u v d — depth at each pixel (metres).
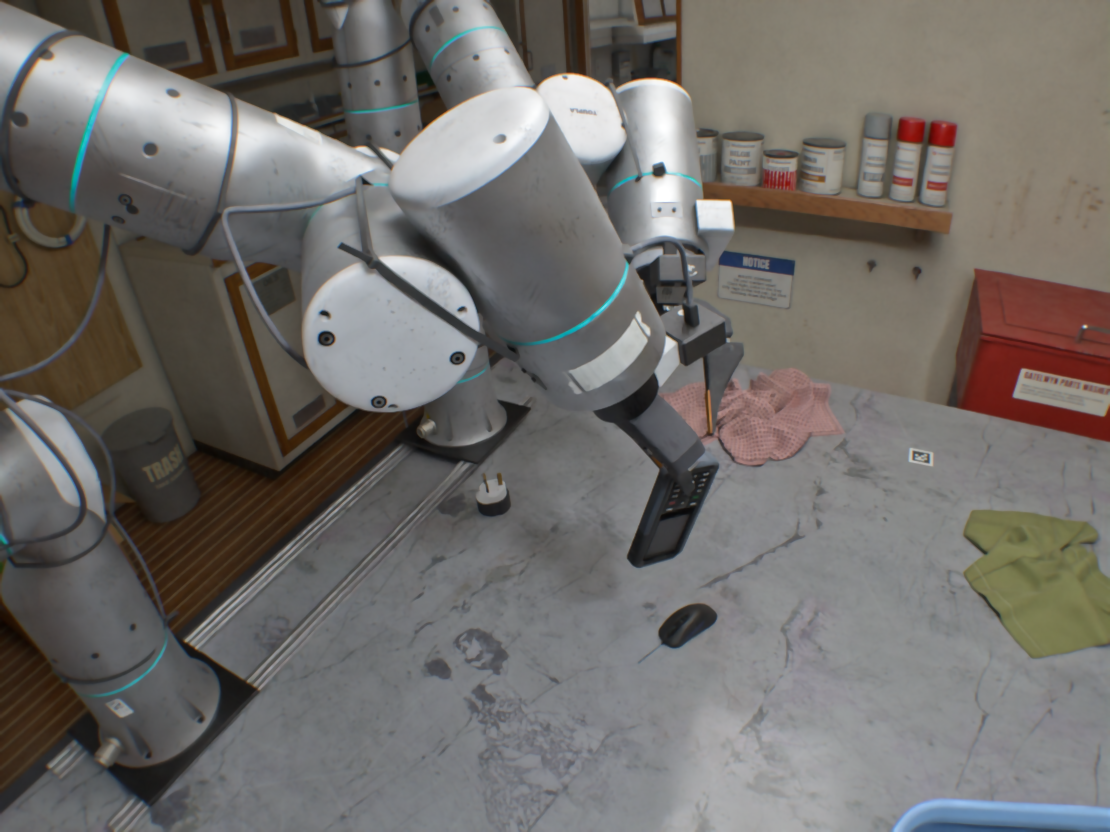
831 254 1.784
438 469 1.177
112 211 0.359
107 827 0.647
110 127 0.330
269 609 0.921
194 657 0.818
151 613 0.676
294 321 2.340
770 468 1.132
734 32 1.584
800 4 1.480
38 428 0.342
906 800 0.649
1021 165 1.445
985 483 1.062
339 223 0.385
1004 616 0.825
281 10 2.183
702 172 1.704
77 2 1.620
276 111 2.603
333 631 0.887
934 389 1.847
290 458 2.452
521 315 0.387
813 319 1.907
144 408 2.394
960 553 0.938
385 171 0.445
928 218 1.430
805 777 0.685
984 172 1.495
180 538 2.210
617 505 1.077
